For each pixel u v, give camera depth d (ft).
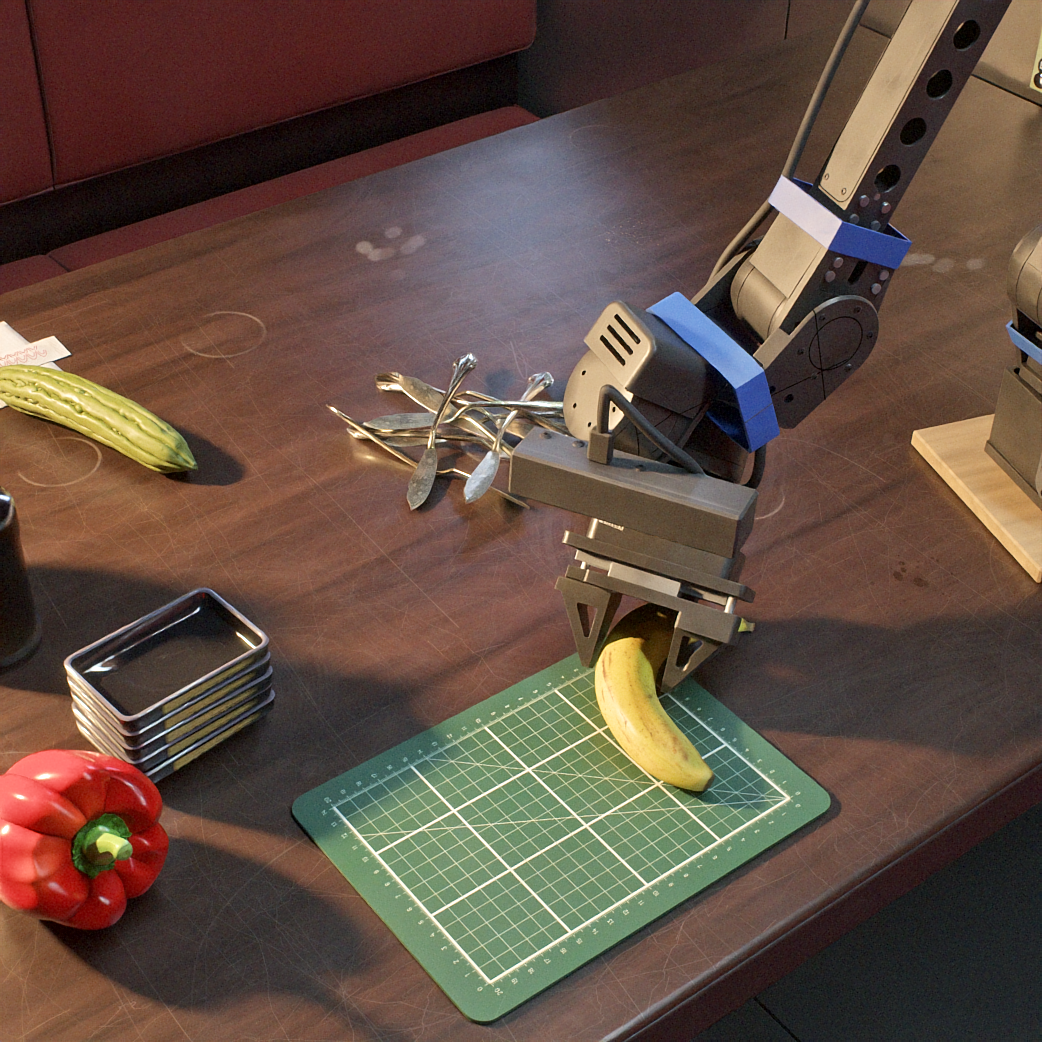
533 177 4.904
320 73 6.615
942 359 4.205
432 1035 2.690
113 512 3.691
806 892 2.921
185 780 3.096
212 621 3.169
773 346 3.022
